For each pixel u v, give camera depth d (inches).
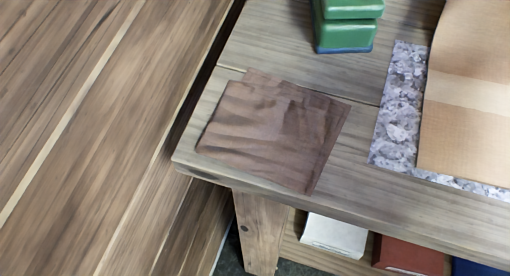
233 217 48.80
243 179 17.06
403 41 20.49
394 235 17.00
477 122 18.07
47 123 11.35
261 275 44.26
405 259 36.27
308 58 20.04
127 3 13.53
